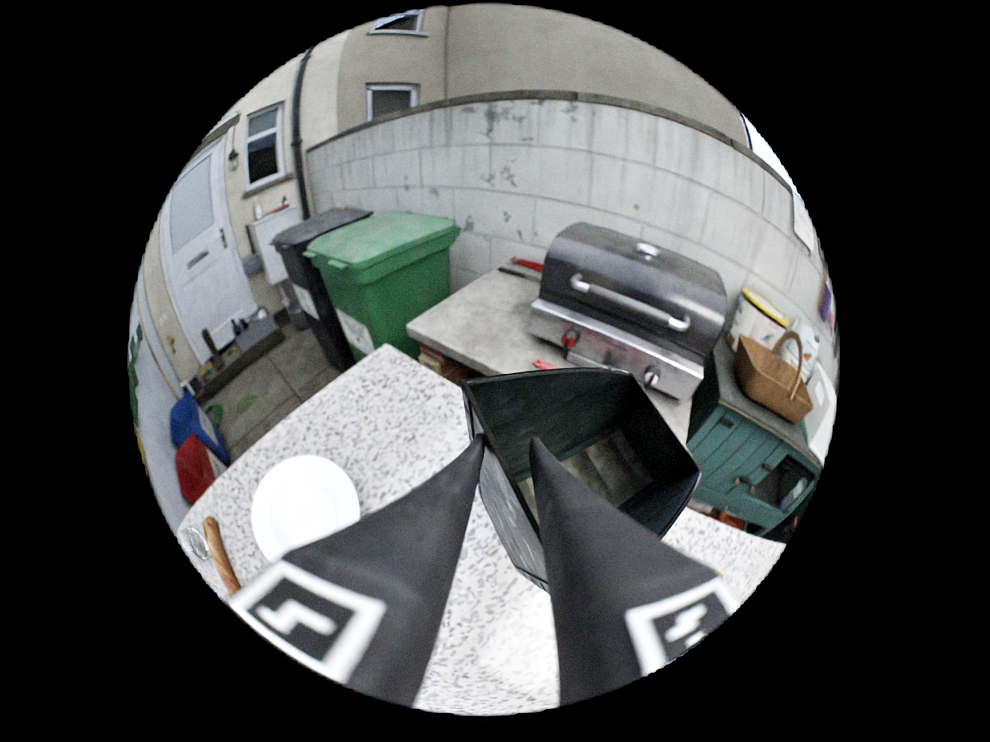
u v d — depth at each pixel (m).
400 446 0.497
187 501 0.587
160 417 0.709
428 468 0.465
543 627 0.257
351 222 1.257
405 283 1.004
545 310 0.651
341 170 1.587
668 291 0.497
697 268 0.535
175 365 1.306
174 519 0.315
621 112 0.605
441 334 0.774
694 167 0.577
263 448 0.461
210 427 1.166
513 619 0.272
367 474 0.449
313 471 0.407
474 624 0.266
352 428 0.521
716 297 0.454
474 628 0.261
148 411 0.537
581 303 0.624
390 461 0.472
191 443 0.833
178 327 1.269
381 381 0.619
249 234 1.628
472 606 0.289
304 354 2.004
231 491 0.367
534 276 1.047
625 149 0.699
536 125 0.818
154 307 0.912
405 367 0.654
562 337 0.635
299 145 1.531
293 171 1.697
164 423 0.744
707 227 0.677
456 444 0.503
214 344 1.647
